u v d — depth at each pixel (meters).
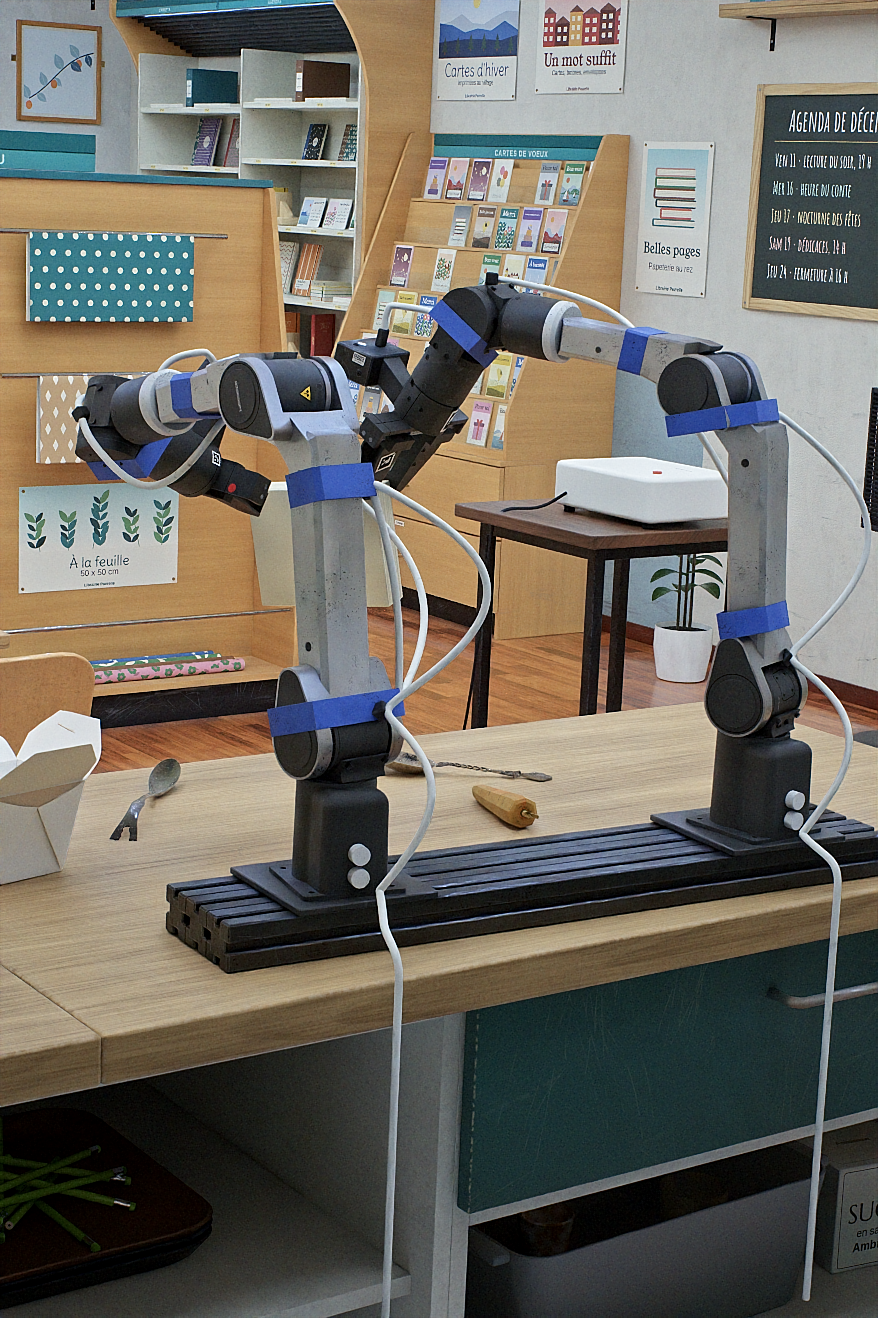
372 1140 2.027
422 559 8.299
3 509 6.429
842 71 7.065
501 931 1.958
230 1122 2.242
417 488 8.289
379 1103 2.013
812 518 7.325
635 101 7.874
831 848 2.130
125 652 6.730
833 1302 2.447
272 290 6.706
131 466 2.094
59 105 10.671
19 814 2.016
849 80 7.044
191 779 2.409
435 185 8.791
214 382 1.938
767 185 7.359
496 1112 1.944
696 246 7.667
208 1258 2.005
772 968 2.098
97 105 10.767
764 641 2.091
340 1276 1.982
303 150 9.618
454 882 1.956
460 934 1.936
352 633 1.888
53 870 2.069
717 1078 2.085
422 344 8.487
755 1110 2.121
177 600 6.795
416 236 8.797
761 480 2.065
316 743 1.857
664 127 7.761
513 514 4.449
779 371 7.396
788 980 2.113
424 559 8.288
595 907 2.003
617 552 4.302
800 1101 2.153
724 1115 2.099
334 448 1.865
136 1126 2.274
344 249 9.419
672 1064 2.050
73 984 1.791
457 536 1.884
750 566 2.082
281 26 9.284
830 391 7.214
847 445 7.172
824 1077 2.078
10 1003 1.745
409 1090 1.971
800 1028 2.134
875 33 6.942
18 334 6.356
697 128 7.626
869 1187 2.510
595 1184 2.052
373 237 8.808
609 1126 2.021
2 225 6.270
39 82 10.596
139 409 2.021
